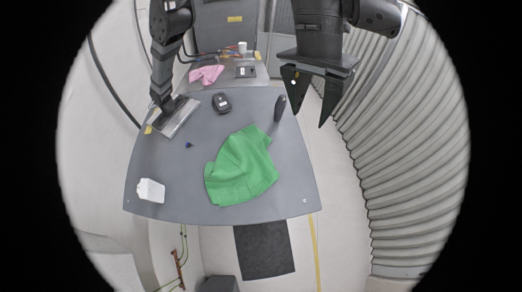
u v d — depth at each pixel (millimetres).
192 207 277
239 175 305
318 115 1888
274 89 542
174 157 341
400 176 731
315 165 1444
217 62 827
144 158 322
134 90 370
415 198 492
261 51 1697
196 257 742
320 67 116
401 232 514
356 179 1379
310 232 1053
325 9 64
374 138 1081
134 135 408
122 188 288
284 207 302
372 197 1099
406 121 642
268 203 305
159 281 220
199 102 445
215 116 434
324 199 1239
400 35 325
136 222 310
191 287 430
